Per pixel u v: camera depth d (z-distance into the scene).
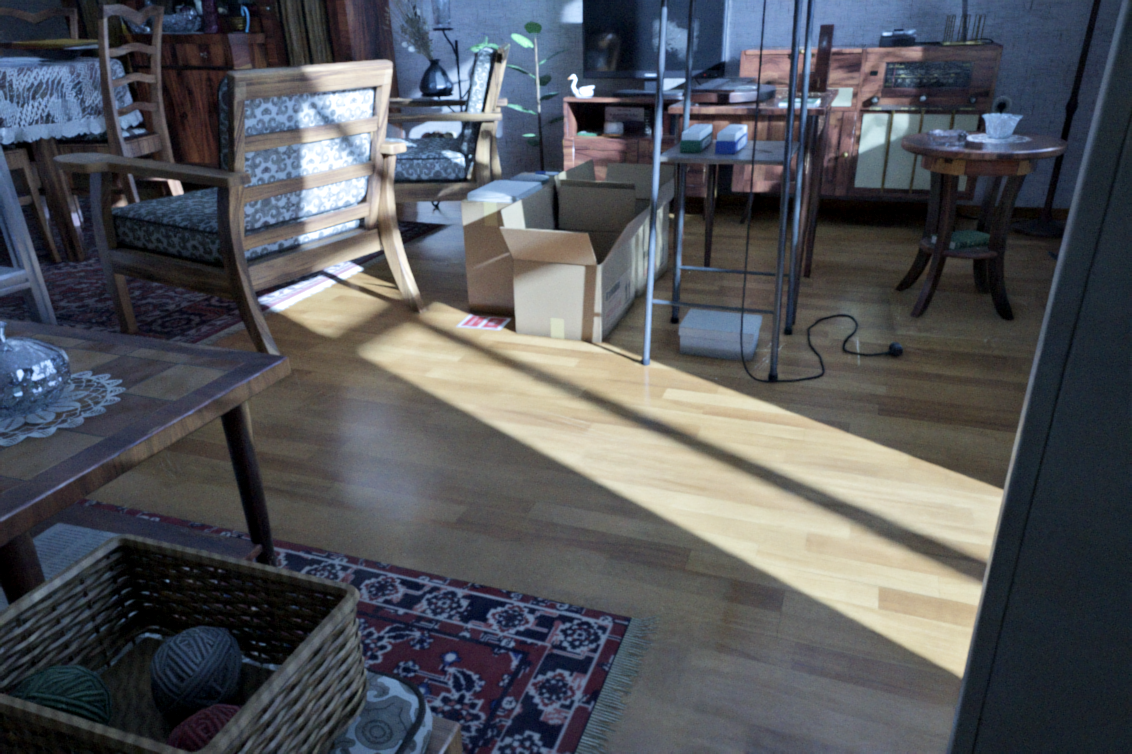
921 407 2.161
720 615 1.435
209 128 4.644
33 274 2.734
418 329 2.785
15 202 2.640
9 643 0.770
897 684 1.285
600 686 1.284
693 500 1.772
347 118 2.569
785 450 1.965
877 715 1.230
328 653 0.742
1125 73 0.430
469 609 1.454
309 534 1.689
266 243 2.490
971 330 2.661
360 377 2.421
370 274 3.396
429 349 2.614
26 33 5.663
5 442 1.005
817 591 1.489
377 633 1.404
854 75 3.593
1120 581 0.537
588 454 1.967
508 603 1.466
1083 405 0.501
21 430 1.037
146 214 2.595
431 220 4.279
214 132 4.643
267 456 1.995
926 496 1.770
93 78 3.503
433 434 2.080
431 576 1.542
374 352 2.601
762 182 3.883
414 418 2.165
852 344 2.574
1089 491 0.520
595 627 1.405
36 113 3.368
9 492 0.903
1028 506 0.536
